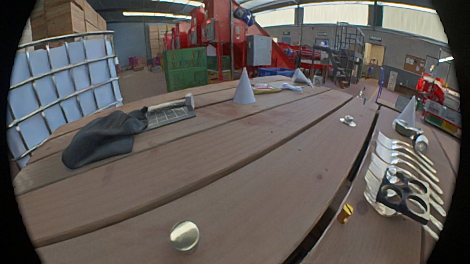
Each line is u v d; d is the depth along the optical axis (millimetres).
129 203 140
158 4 11357
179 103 367
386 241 83
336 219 121
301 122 318
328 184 163
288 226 124
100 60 964
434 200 89
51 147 216
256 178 183
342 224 114
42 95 533
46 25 2368
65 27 2931
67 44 639
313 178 175
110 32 987
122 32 15072
